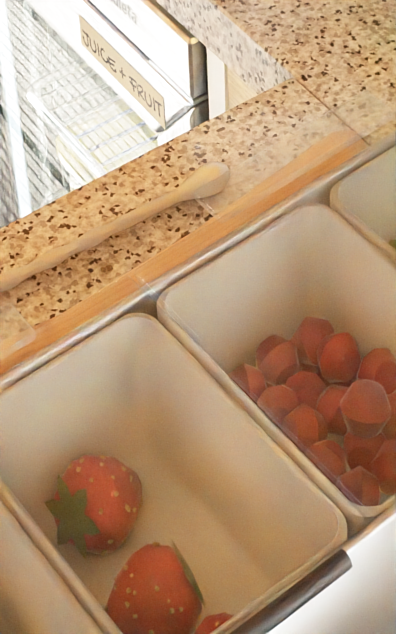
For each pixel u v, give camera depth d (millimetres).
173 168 709
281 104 738
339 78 751
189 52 892
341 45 769
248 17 789
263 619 445
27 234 683
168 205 682
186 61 898
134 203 694
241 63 797
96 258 671
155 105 958
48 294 657
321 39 773
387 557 483
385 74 751
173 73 918
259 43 774
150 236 679
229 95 887
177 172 707
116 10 956
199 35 826
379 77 750
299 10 791
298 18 786
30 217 691
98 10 989
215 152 716
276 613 446
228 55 806
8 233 684
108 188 702
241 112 735
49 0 1045
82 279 662
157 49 925
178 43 898
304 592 451
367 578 481
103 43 992
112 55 987
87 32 1008
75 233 682
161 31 912
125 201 695
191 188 685
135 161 714
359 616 490
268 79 778
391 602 500
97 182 705
